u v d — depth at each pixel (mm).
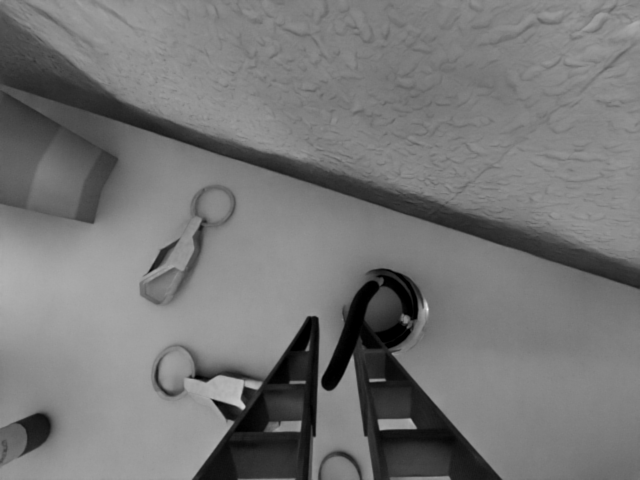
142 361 160
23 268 183
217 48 102
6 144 133
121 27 112
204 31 96
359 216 161
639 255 133
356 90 96
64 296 175
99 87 187
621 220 112
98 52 140
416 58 75
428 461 58
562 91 69
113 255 176
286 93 113
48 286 178
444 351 141
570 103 71
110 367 162
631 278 163
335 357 78
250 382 144
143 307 167
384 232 157
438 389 138
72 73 181
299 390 70
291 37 84
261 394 69
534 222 141
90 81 183
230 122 162
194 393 146
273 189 171
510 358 137
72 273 177
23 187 142
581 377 132
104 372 162
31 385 166
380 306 149
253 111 139
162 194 180
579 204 112
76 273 177
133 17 103
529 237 161
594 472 124
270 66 101
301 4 72
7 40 168
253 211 170
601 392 129
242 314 158
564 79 66
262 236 166
